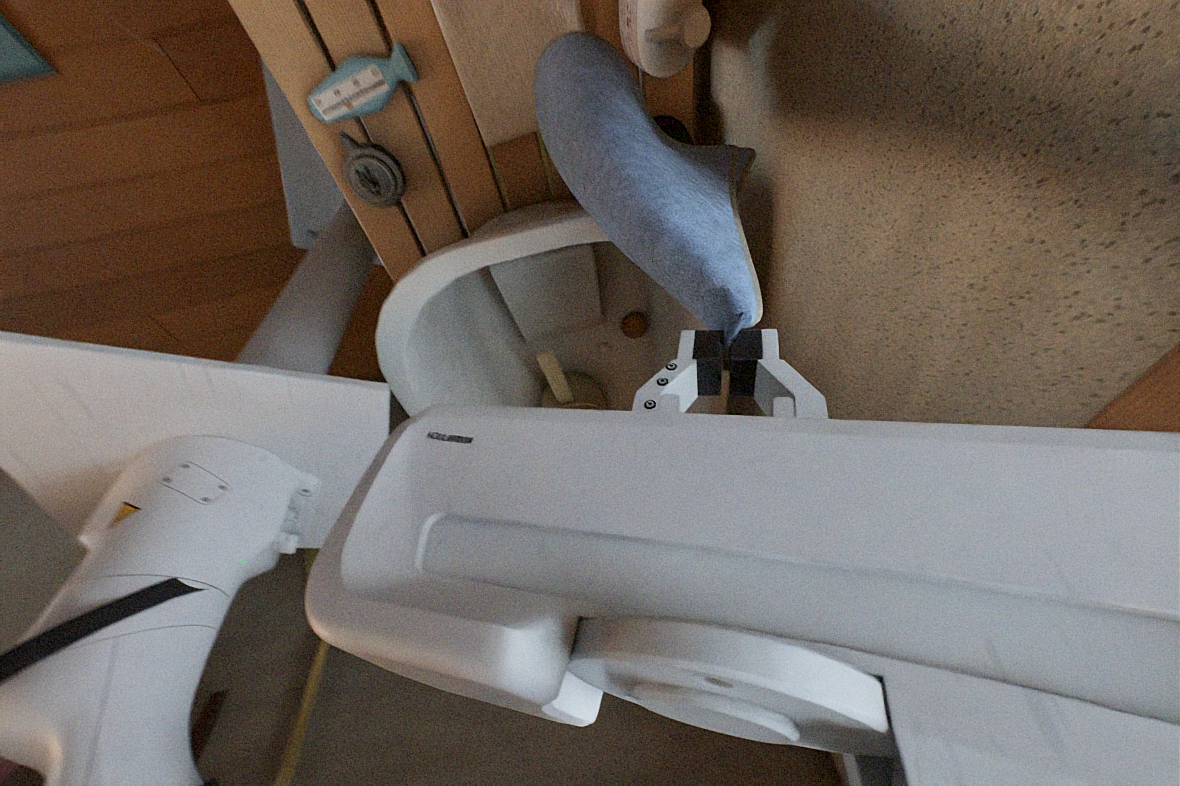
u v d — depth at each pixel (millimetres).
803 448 103
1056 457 90
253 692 934
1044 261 218
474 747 793
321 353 648
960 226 256
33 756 322
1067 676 71
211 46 949
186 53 953
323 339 662
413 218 609
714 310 160
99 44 947
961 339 271
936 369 295
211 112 1020
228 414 443
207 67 970
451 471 121
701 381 151
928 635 77
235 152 1075
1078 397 218
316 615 93
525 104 527
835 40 324
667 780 715
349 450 503
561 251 573
